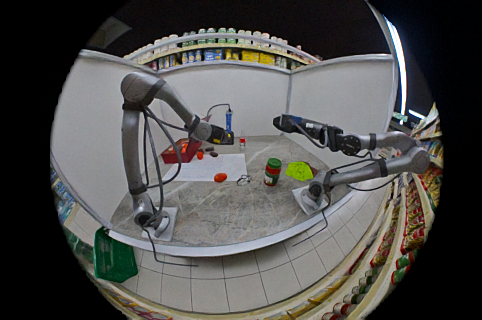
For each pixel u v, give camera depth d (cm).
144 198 18.5
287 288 33.8
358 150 16.4
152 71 42.7
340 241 55.9
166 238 20.4
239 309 21.3
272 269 49.9
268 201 38.7
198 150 73.6
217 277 43.3
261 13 58.6
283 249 64.3
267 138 107.6
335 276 25.4
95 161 13.2
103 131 17.2
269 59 75.8
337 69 34.5
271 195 41.5
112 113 21.1
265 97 92.4
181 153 57.3
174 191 40.0
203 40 52.6
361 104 29.0
